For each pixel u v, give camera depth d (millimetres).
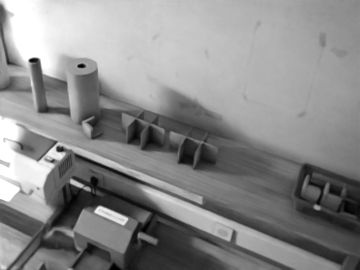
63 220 2138
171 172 1577
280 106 1577
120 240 1873
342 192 1494
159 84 1766
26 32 1934
